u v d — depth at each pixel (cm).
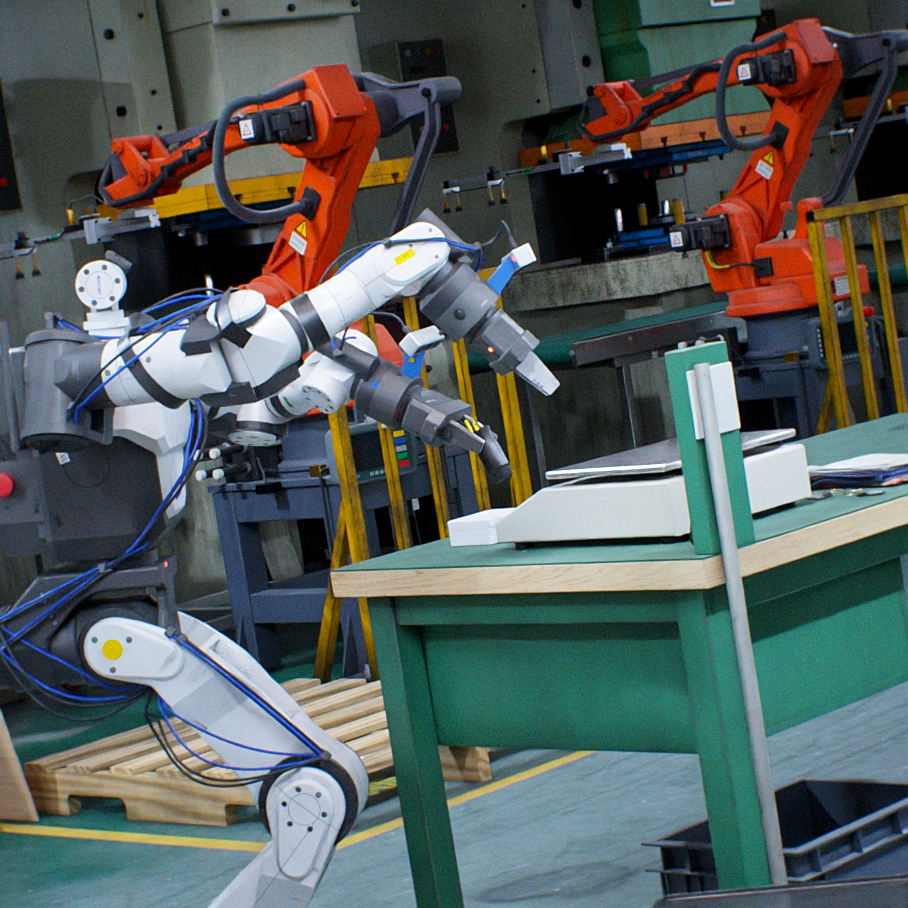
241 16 980.4
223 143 805.9
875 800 423.3
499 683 380.9
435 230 359.3
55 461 374.6
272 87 998.5
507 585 364.7
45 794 687.6
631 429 1017.4
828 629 371.7
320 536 1099.8
